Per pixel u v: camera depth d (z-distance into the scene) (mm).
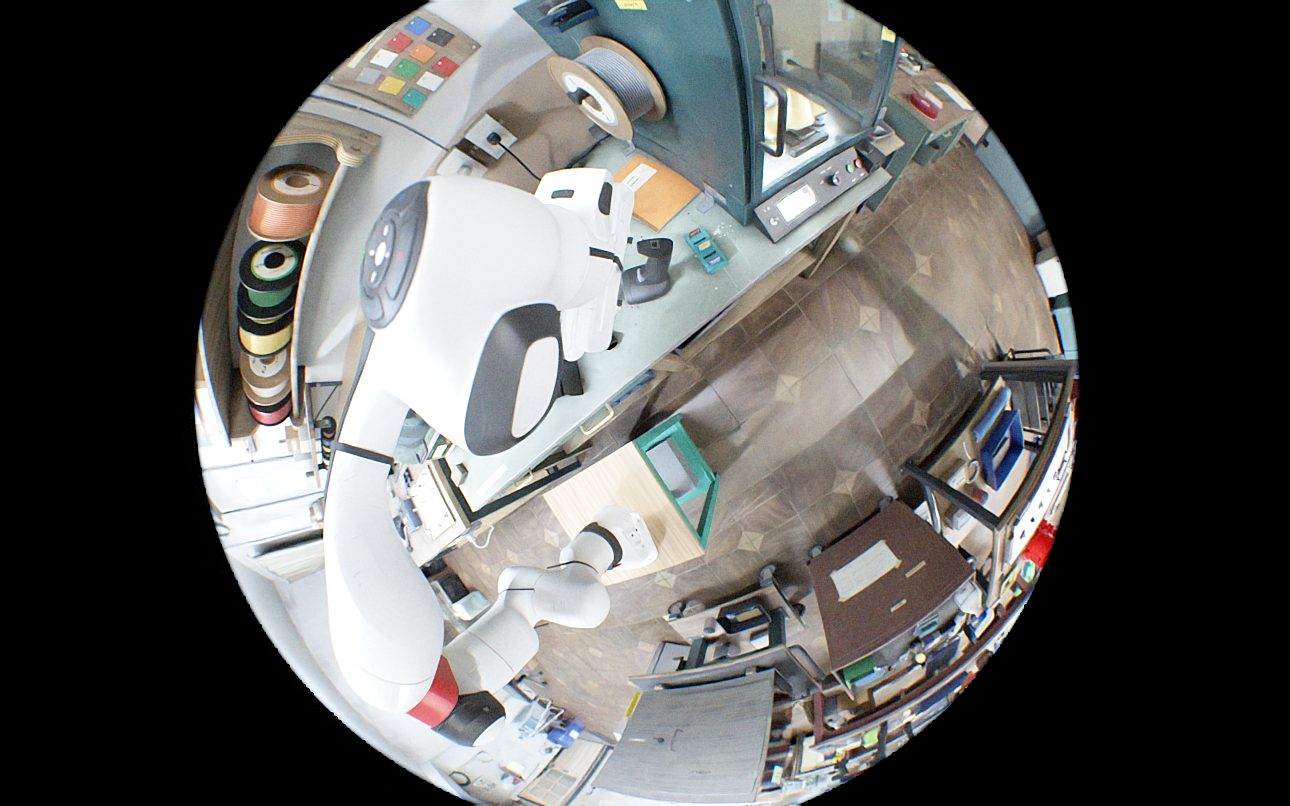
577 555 515
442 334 101
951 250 704
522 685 2237
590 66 175
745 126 200
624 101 229
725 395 1276
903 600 411
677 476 1116
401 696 54
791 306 1141
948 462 683
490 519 1572
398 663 69
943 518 671
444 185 73
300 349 370
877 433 1011
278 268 139
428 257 74
